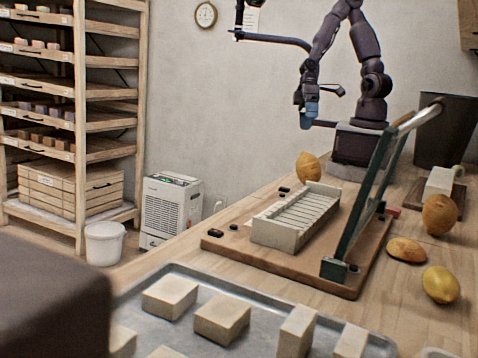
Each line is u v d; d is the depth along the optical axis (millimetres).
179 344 536
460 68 1857
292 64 2194
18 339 101
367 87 1371
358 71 2050
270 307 629
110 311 127
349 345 484
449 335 624
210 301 584
